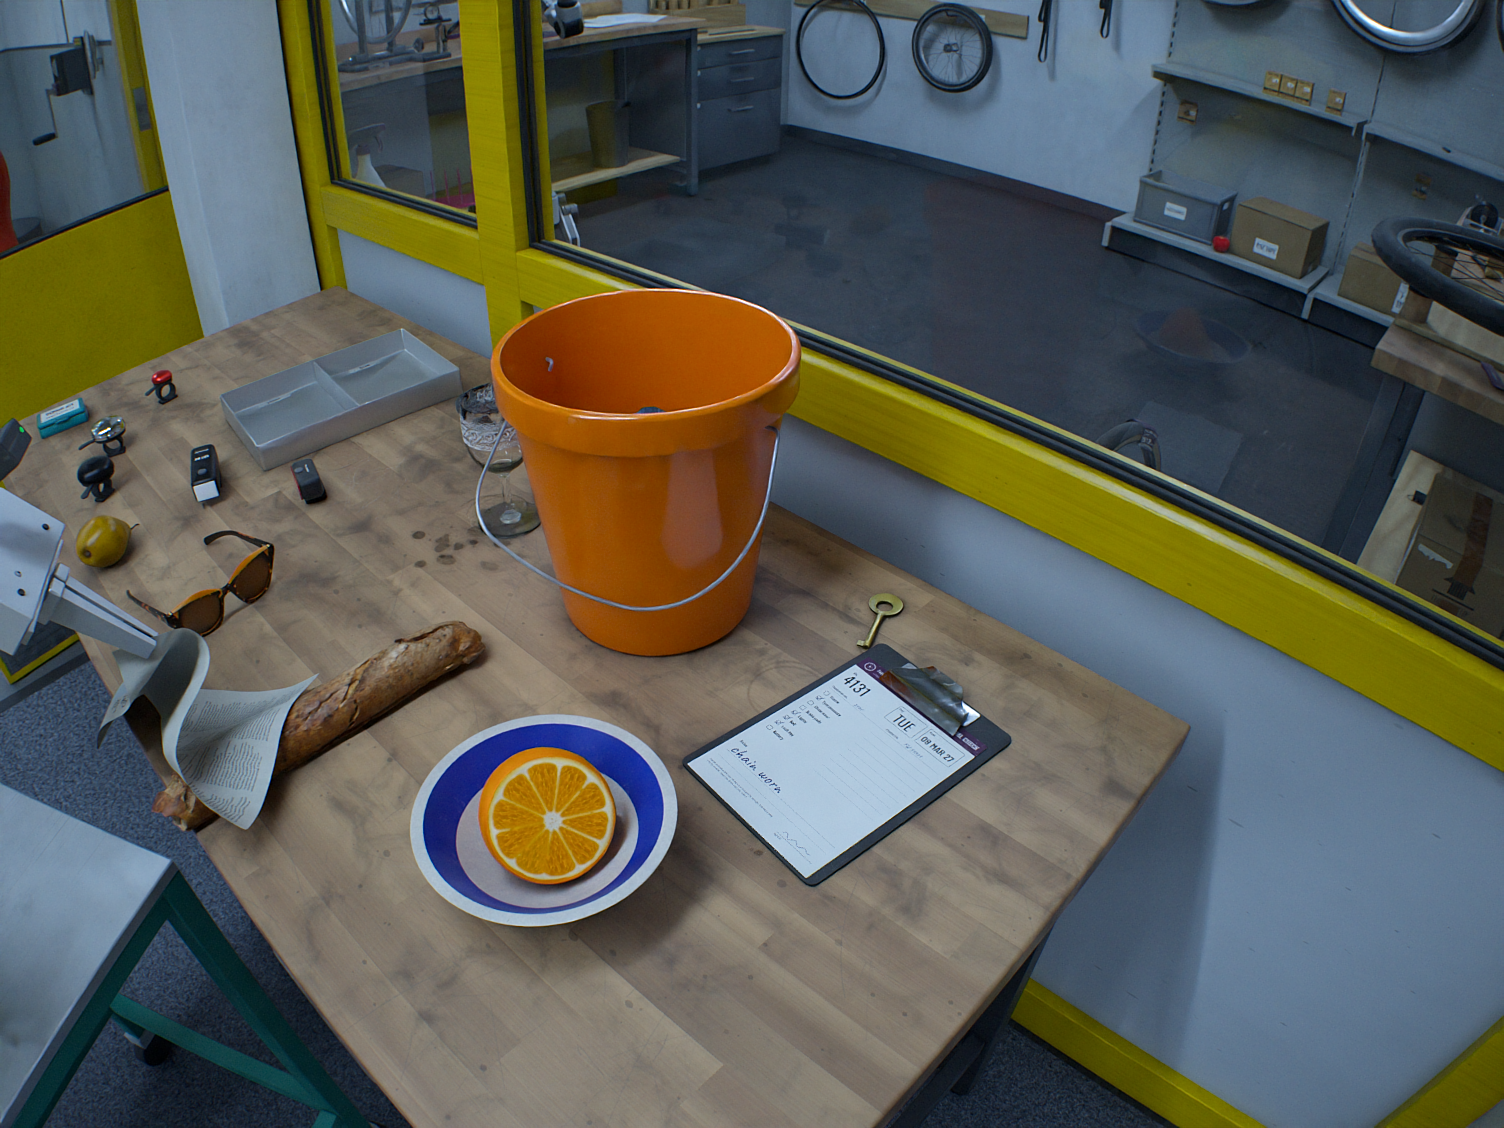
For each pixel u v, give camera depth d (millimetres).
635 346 939
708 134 4685
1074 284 3898
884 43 4922
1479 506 1992
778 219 4385
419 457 1192
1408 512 2284
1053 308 3670
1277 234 3746
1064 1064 1391
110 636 676
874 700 881
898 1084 606
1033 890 729
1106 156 4492
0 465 555
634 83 4641
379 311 1561
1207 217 3943
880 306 3592
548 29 3877
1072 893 740
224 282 1722
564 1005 645
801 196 4695
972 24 4478
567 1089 595
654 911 709
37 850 759
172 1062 1302
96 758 1781
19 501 646
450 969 660
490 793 666
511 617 961
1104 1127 1304
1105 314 3660
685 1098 595
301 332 1503
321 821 755
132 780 1746
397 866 727
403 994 641
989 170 4983
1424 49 3042
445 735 837
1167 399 3114
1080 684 907
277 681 878
